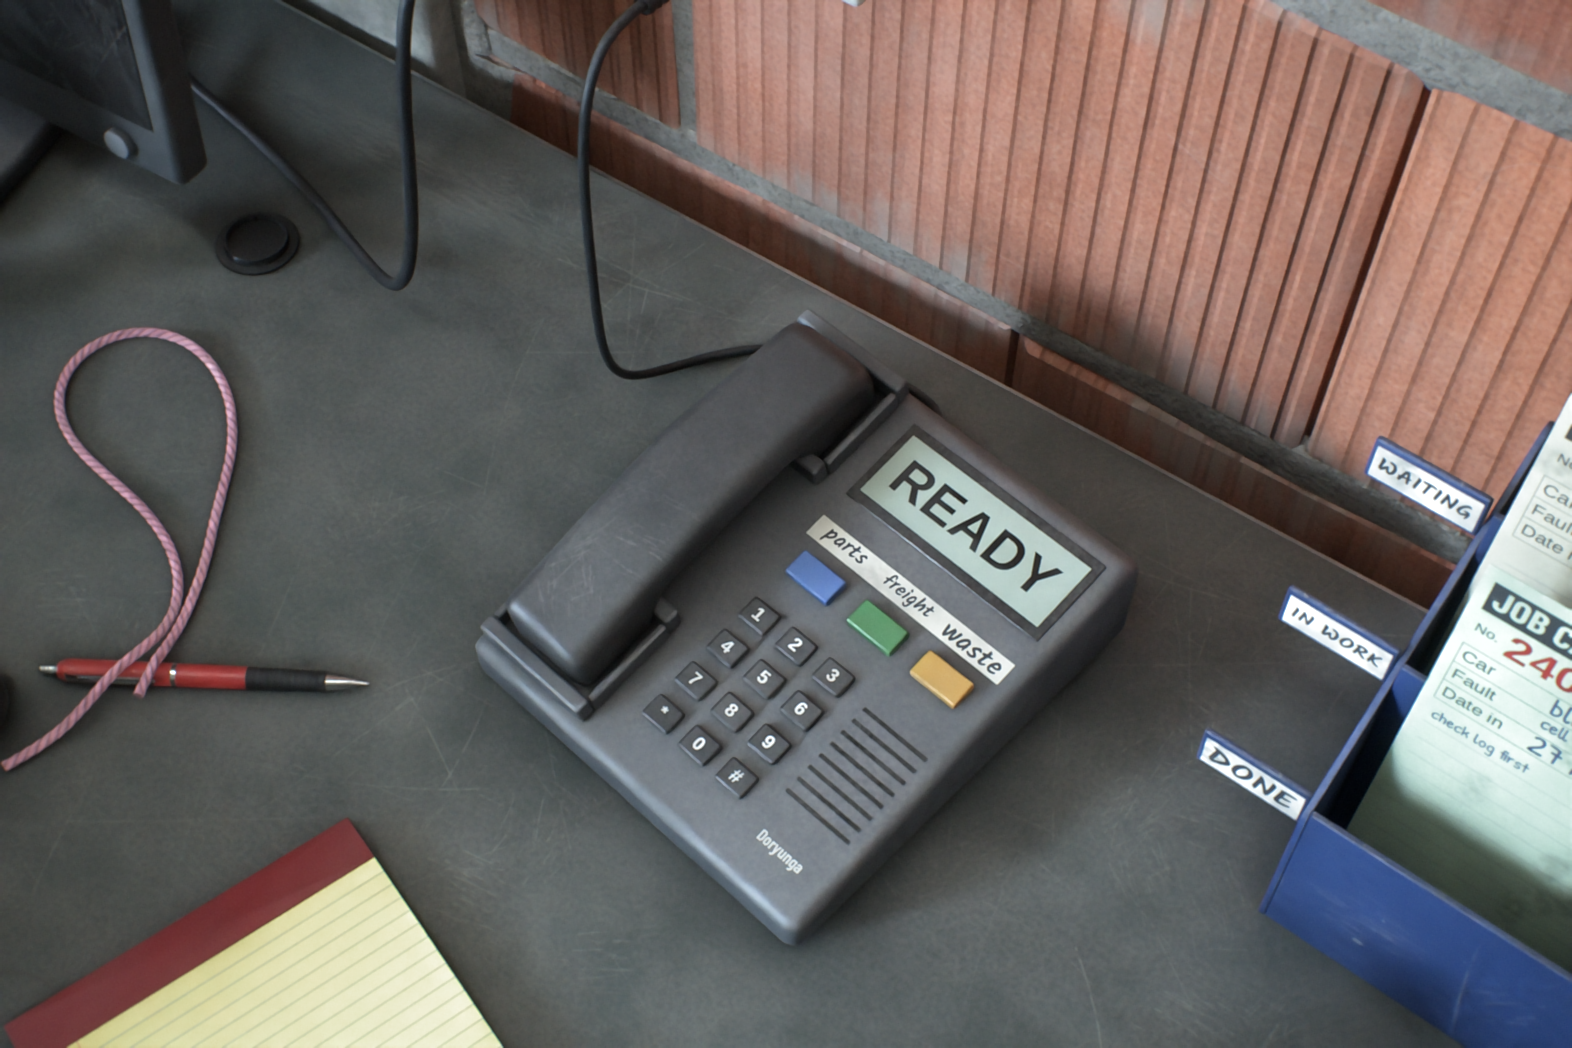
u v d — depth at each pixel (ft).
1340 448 3.073
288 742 2.915
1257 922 2.766
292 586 3.057
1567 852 2.473
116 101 3.025
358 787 2.876
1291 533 3.274
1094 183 2.981
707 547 2.933
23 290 3.370
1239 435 3.187
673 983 2.719
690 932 2.758
